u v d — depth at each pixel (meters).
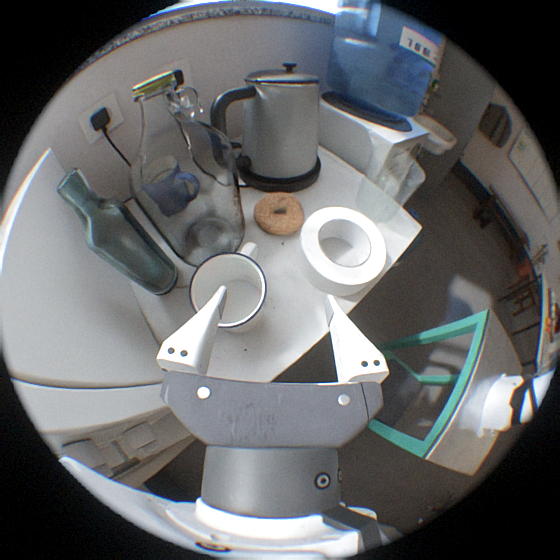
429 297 1.209
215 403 0.072
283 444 0.060
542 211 0.667
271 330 0.280
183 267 0.312
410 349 1.068
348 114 0.358
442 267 1.313
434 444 0.206
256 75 0.198
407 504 0.489
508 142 0.744
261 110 0.239
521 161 0.694
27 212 0.055
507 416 0.117
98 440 0.075
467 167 1.671
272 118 0.247
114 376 0.114
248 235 0.338
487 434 0.164
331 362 1.044
